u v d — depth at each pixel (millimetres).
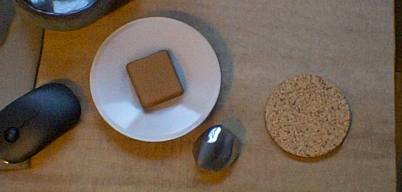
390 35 989
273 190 939
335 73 976
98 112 961
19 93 963
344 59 980
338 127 952
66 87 956
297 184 941
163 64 958
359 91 970
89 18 934
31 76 969
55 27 934
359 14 996
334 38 987
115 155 948
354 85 972
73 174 942
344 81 973
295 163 947
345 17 994
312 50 983
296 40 986
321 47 984
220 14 994
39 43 979
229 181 941
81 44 983
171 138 934
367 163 948
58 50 981
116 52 965
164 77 954
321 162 948
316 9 997
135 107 954
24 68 971
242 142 953
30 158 946
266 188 939
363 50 984
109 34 986
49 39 984
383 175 944
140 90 950
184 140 953
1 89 965
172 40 971
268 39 986
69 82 970
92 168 944
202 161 923
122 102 952
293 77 968
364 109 965
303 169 945
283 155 949
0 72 970
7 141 935
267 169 945
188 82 963
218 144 925
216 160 927
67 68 975
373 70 977
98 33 987
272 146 952
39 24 936
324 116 956
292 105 959
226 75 974
